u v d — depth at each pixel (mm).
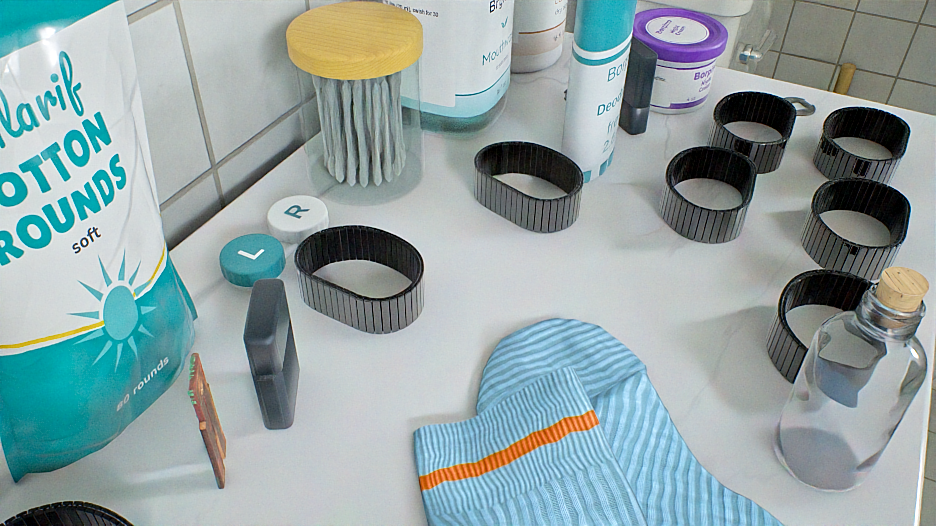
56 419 310
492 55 493
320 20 437
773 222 461
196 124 460
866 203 463
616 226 456
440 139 523
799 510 318
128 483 323
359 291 411
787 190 485
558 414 319
